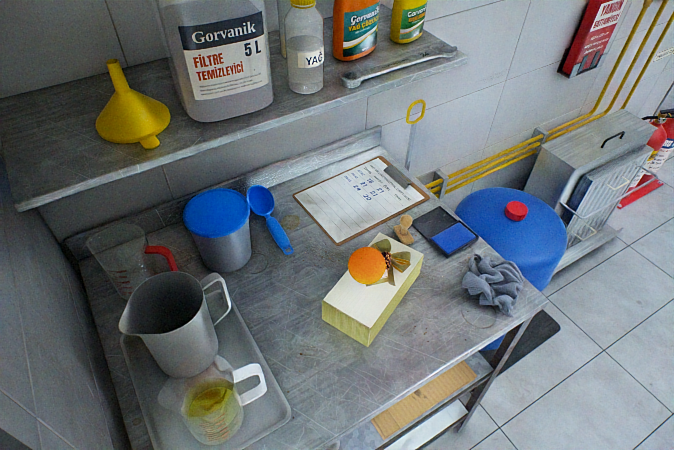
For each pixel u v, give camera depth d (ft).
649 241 7.578
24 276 2.322
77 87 2.805
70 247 3.552
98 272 3.594
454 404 5.252
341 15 2.829
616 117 6.538
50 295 2.659
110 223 3.639
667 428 5.532
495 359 4.357
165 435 2.756
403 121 4.818
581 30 5.310
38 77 2.762
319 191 4.225
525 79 5.518
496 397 5.771
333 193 4.208
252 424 2.805
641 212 8.038
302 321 3.313
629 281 7.018
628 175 6.499
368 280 3.105
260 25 2.318
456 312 3.377
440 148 5.500
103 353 3.441
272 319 3.322
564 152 5.978
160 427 2.787
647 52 6.746
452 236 3.826
